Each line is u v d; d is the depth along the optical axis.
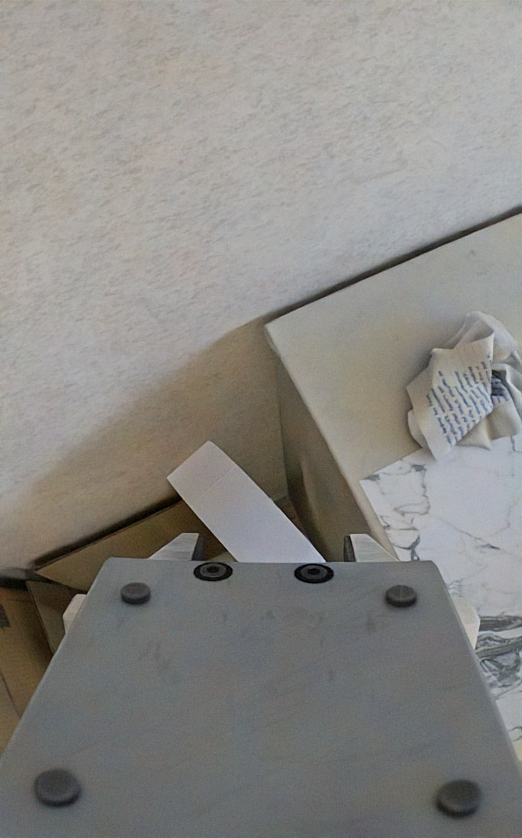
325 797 0.067
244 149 0.389
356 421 0.553
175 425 0.765
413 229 0.588
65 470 0.732
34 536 0.901
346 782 0.070
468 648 0.098
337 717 0.083
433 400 0.517
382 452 0.542
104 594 0.118
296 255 0.540
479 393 0.513
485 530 0.511
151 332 0.546
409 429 0.547
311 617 0.110
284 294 0.595
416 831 0.060
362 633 0.105
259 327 0.633
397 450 0.542
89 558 1.042
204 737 0.079
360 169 0.463
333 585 0.121
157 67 0.297
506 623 0.482
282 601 0.116
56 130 0.305
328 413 0.558
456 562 0.504
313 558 0.180
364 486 0.532
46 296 0.431
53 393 0.559
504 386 0.532
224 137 0.371
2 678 0.777
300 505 1.177
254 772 0.072
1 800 0.063
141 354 0.573
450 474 0.530
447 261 0.601
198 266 0.489
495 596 0.491
